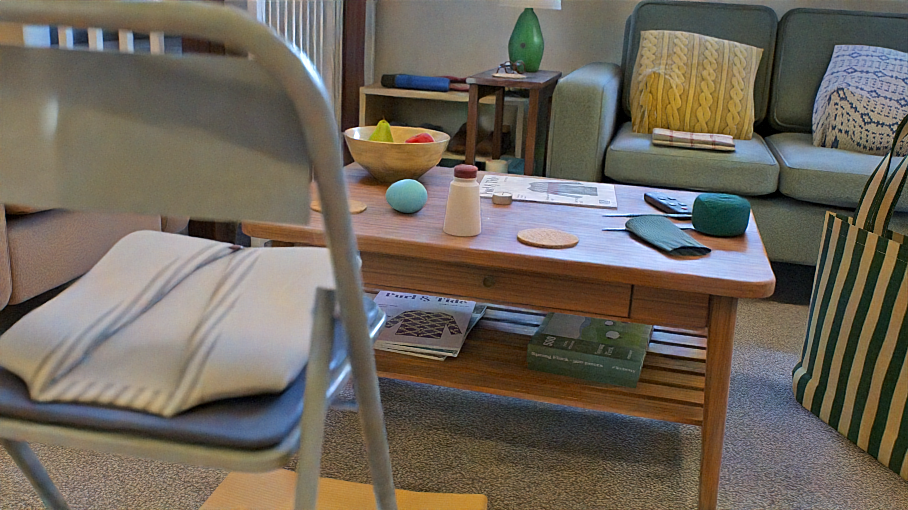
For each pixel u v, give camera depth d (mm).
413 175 1761
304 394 766
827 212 1853
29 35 2528
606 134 2502
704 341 1749
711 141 2399
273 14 3489
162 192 595
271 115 575
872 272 1684
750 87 2628
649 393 1500
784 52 2824
